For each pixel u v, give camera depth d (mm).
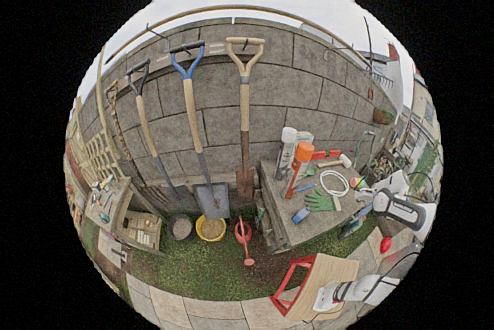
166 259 670
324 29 160
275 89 499
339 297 129
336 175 672
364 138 893
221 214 778
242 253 886
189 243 893
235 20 216
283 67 424
